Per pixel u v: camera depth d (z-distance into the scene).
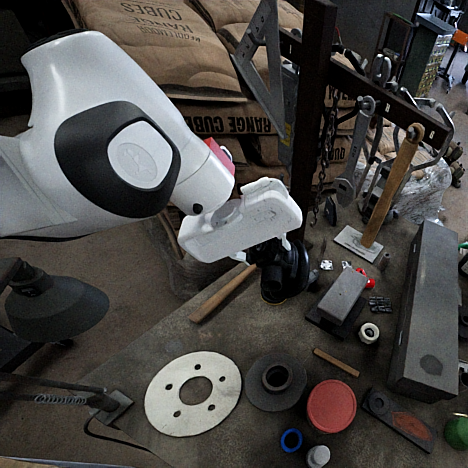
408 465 0.674
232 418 0.614
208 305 0.715
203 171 0.328
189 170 0.317
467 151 4.215
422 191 2.490
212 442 0.578
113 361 0.604
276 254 0.484
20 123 1.860
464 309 1.016
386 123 2.692
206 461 0.558
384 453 0.672
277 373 0.650
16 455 1.011
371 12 3.955
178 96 0.863
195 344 0.676
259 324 0.757
